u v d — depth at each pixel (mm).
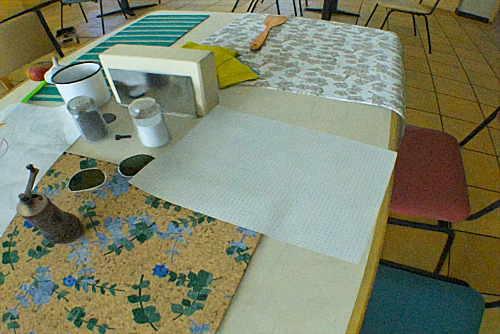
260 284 301
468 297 538
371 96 523
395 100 521
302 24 791
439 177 777
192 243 331
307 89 540
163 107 484
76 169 406
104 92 496
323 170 408
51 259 308
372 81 563
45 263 304
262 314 278
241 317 275
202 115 480
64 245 322
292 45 679
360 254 323
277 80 561
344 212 362
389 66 609
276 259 321
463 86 1938
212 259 317
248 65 603
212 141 447
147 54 412
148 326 262
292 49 662
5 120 486
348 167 413
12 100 549
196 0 3341
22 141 454
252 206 364
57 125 480
